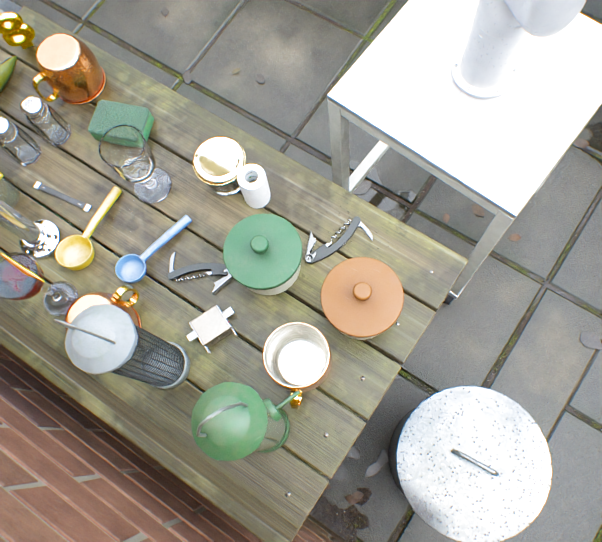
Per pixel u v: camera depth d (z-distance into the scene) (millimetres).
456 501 1197
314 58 1986
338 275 835
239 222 871
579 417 1612
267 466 852
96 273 955
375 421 1648
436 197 1817
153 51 2046
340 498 1600
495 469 1208
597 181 1789
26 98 941
